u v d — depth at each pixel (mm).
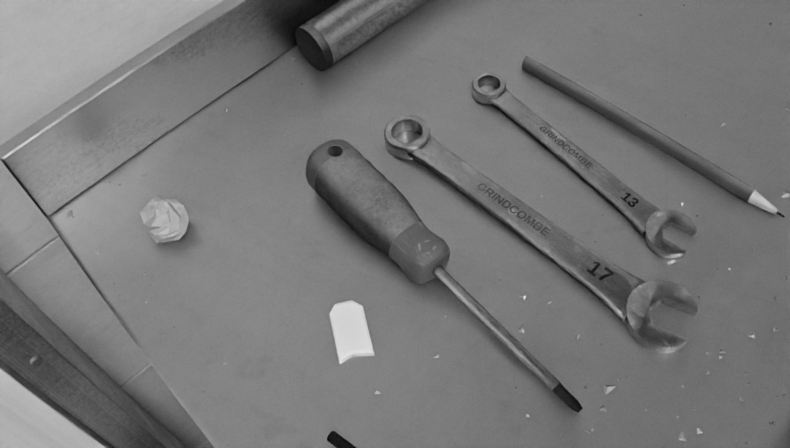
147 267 411
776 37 473
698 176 411
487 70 477
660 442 326
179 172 451
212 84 474
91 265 415
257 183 439
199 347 378
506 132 444
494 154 435
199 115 478
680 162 418
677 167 416
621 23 493
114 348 595
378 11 484
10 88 394
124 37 430
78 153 428
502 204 404
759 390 334
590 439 330
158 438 606
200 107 478
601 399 341
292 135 459
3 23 368
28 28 381
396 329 374
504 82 456
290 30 495
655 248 381
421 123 440
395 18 497
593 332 362
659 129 434
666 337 349
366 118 462
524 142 438
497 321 359
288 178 439
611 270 374
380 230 382
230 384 364
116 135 442
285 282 397
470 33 499
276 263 404
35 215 459
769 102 439
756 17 486
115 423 539
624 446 327
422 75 479
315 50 473
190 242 418
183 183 445
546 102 455
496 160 432
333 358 368
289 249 409
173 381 368
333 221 417
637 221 392
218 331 383
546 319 369
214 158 454
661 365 348
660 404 336
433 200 419
